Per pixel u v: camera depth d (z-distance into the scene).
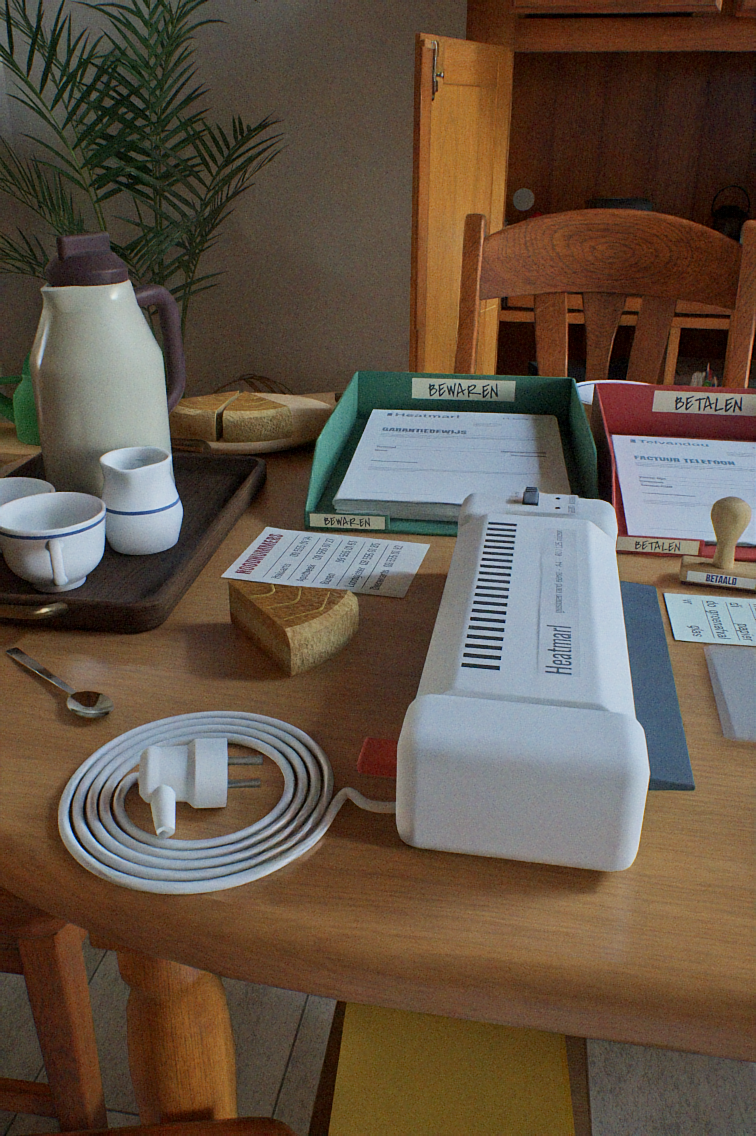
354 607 0.662
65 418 0.828
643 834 0.489
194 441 0.992
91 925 0.465
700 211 2.412
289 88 2.533
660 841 0.484
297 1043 1.254
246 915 0.439
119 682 0.620
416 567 0.779
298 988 0.435
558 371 1.539
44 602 0.675
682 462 1.004
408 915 0.438
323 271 2.715
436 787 0.446
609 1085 1.200
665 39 1.869
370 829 0.492
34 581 0.708
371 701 0.601
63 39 2.581
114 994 1.323
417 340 1.807
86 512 0.752
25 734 0.566
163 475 0.772
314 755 0.549
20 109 2.677
